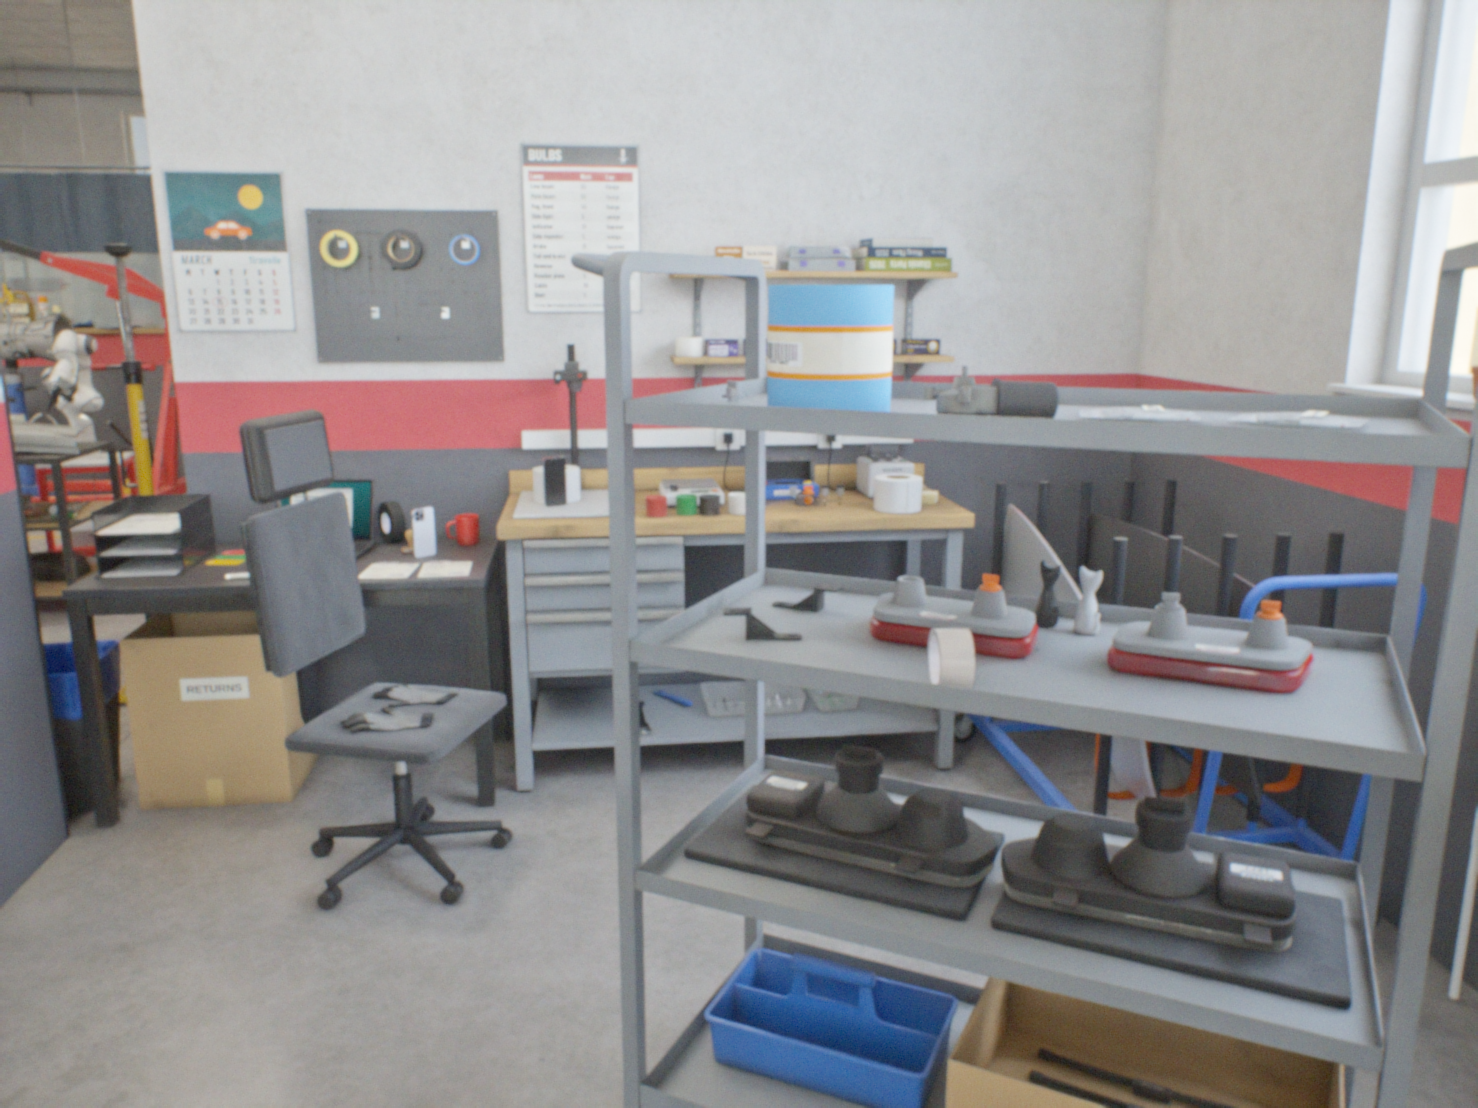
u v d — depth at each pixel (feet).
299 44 11.959
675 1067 6.872
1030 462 13.972
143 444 13.986
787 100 12.686
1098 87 13.076
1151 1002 5.142
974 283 13.398
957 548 12.160
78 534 21.671
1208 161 12.174
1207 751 9.819
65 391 19.976
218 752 11.752
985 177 13.143
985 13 12.743
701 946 9.319
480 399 12.990
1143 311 13.700
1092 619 6.345
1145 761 9.457
